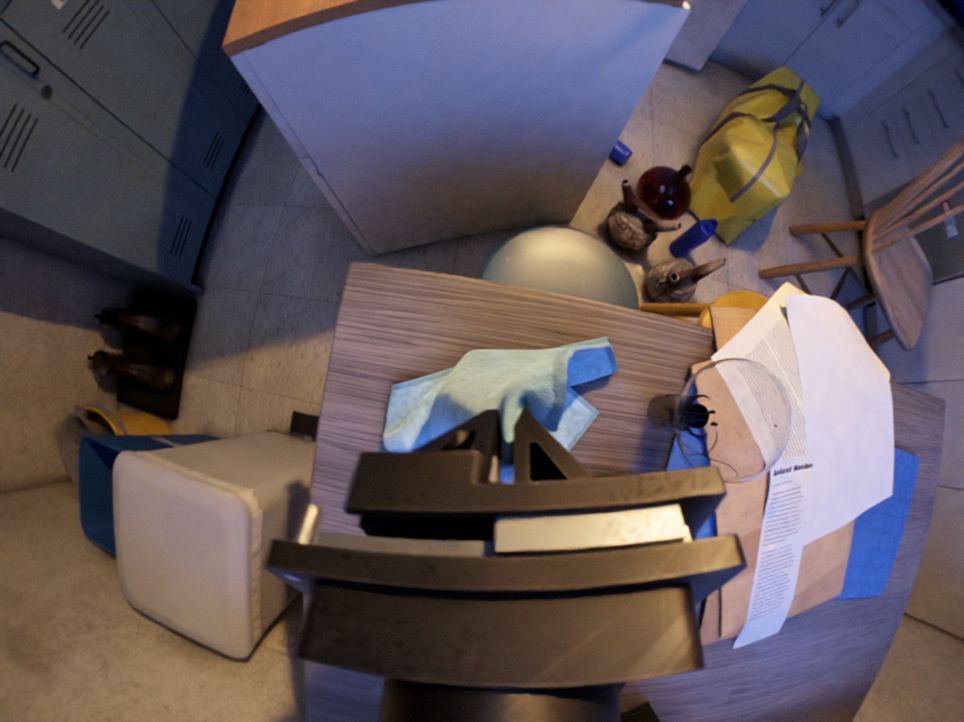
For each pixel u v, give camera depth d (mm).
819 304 331
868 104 905
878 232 661
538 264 617
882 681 375
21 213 333
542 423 132
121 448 566
